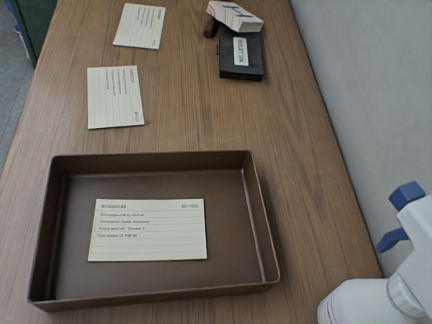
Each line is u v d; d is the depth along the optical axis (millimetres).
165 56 611
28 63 2245
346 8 526
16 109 2019
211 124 531
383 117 433
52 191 410
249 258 412
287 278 406
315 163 508
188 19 681
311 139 534
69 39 611
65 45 600
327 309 356
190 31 660
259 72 586
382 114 435
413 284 248
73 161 433
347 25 522
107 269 388
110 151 484
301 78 614
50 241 392
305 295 397
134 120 517
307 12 674
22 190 436
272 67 624
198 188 460
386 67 428
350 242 441
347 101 520
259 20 662
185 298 373
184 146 502
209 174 475
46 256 377
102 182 451
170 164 459
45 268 372
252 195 449
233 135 523
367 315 296
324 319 361
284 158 508
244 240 425
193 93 565
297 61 641
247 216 444
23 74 2185
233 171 481
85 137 493
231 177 476
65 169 442
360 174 483
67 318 359
